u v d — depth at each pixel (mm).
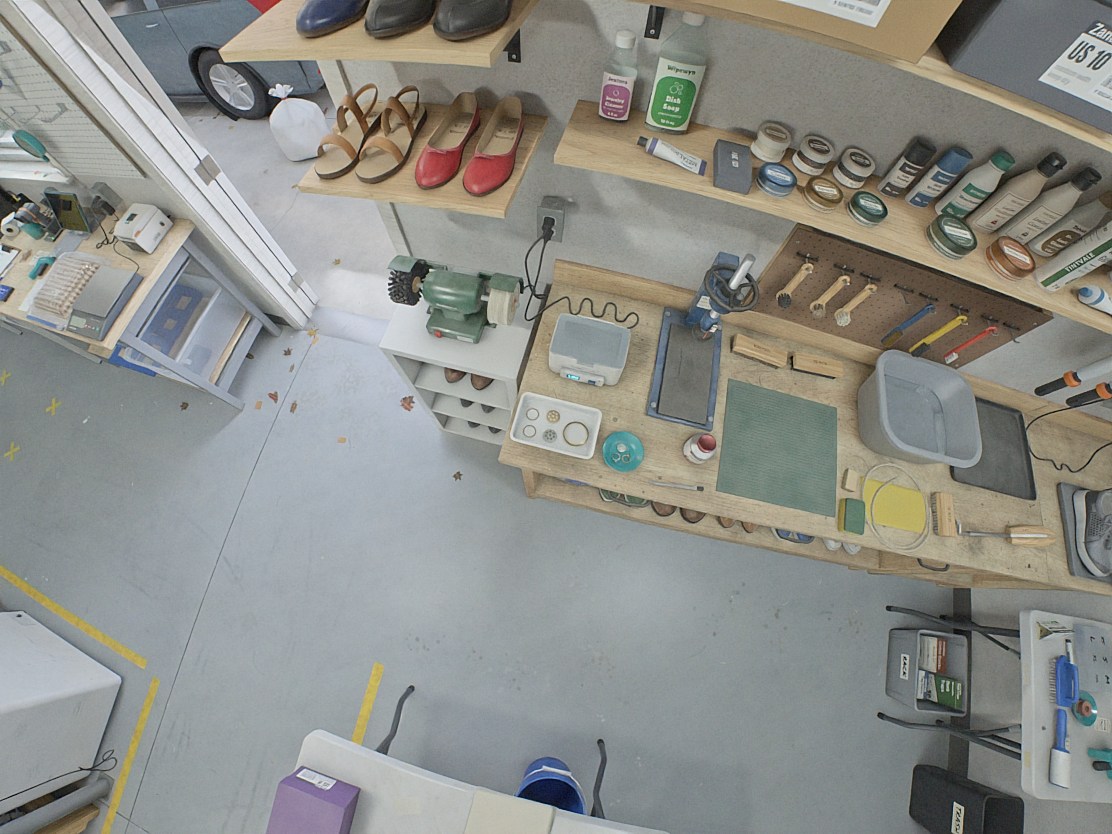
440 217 1168
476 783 1470
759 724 1549
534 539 1865
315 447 2010
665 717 1574
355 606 1736
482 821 877
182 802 1364
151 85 1045
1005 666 1358
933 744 1469
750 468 1074
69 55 802
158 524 1835
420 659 1660
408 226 1237
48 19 724
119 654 1585
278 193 2711
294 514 1882
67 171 1253
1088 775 841
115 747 1425
